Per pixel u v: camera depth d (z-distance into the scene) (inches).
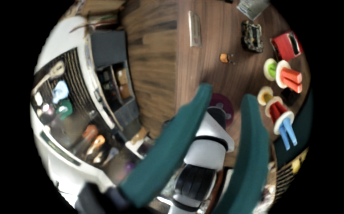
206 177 4.08
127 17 29.99
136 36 39.01
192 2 4.46
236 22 4.04
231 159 62.72
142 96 71.48
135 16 28.67
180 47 9.82
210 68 9.68
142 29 34.42
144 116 91.38
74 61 22.57
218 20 5.12
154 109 73.33
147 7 22.74
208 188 3.25
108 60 37.77
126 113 68.78
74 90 30.52
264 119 8.04
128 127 84.13
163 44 36.63
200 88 2.48
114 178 58.11
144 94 68.39
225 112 10.18
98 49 27.54
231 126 12.69
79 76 31.75
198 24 6.46
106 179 52.69
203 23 6.29
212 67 9.46
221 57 7.87
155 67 47.88
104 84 49.44
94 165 50.15
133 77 63.21
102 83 49.26
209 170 4.81
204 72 10.43
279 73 2.59
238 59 6.96
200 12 5.30
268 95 5.51
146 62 48.60
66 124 24.93
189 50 9.55
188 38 8.52
